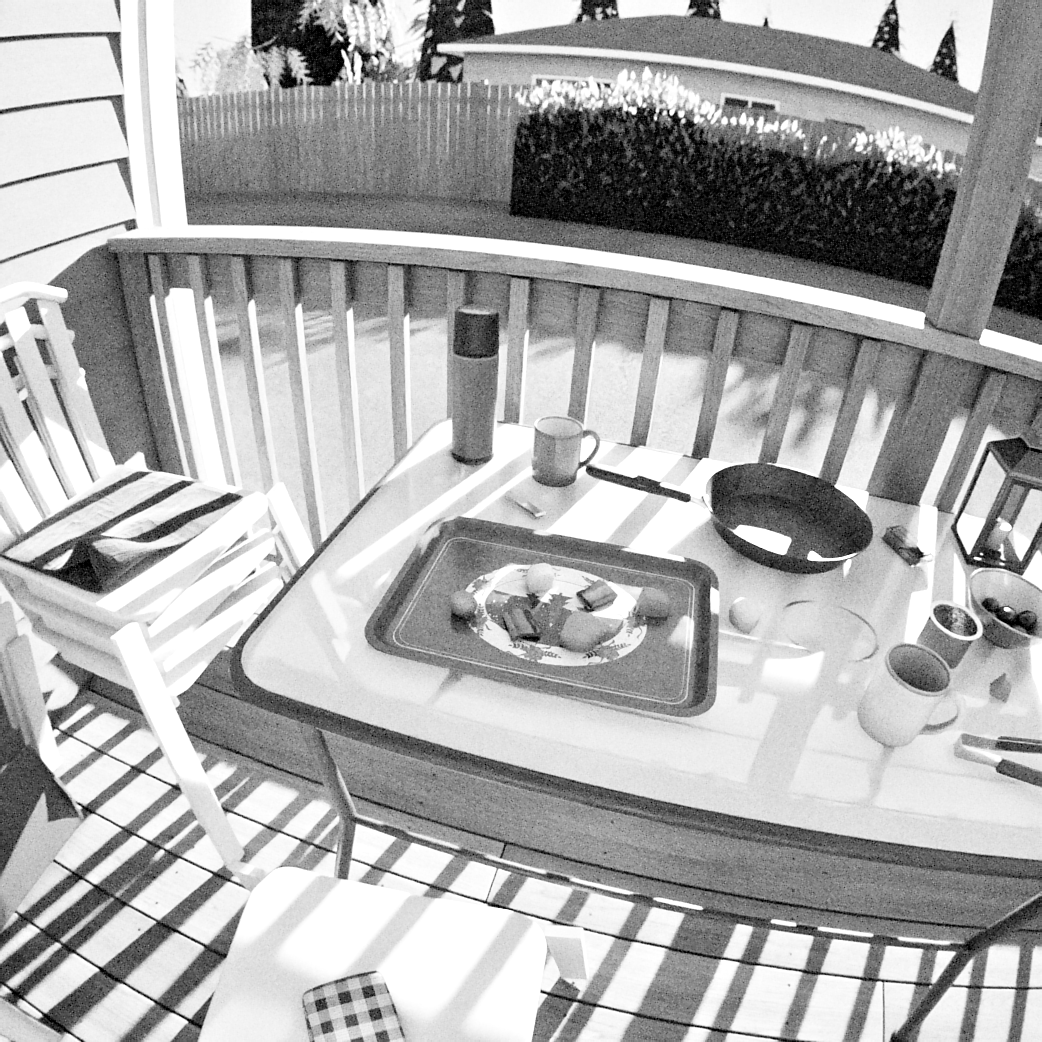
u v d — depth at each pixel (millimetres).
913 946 772
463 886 1196
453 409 1075
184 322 1608
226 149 9419
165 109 1300
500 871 1230
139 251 1272
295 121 8937
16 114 937
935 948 766
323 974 682
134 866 1128
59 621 1012
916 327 976
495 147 8562
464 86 8150
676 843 1301
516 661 749
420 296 1234
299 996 654
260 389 1433
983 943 732
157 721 953
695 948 1106
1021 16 668
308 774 1378
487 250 1123
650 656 768
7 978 863
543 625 801
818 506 1068
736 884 1221
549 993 1034
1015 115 760
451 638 772
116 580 982
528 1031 649
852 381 1079
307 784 1356
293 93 8682
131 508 1143
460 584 855
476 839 1286
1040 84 717
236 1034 602
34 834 1032
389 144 8866
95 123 1134
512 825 1320
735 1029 971
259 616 781
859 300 1080
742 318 1100
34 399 1088
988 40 758
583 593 842
